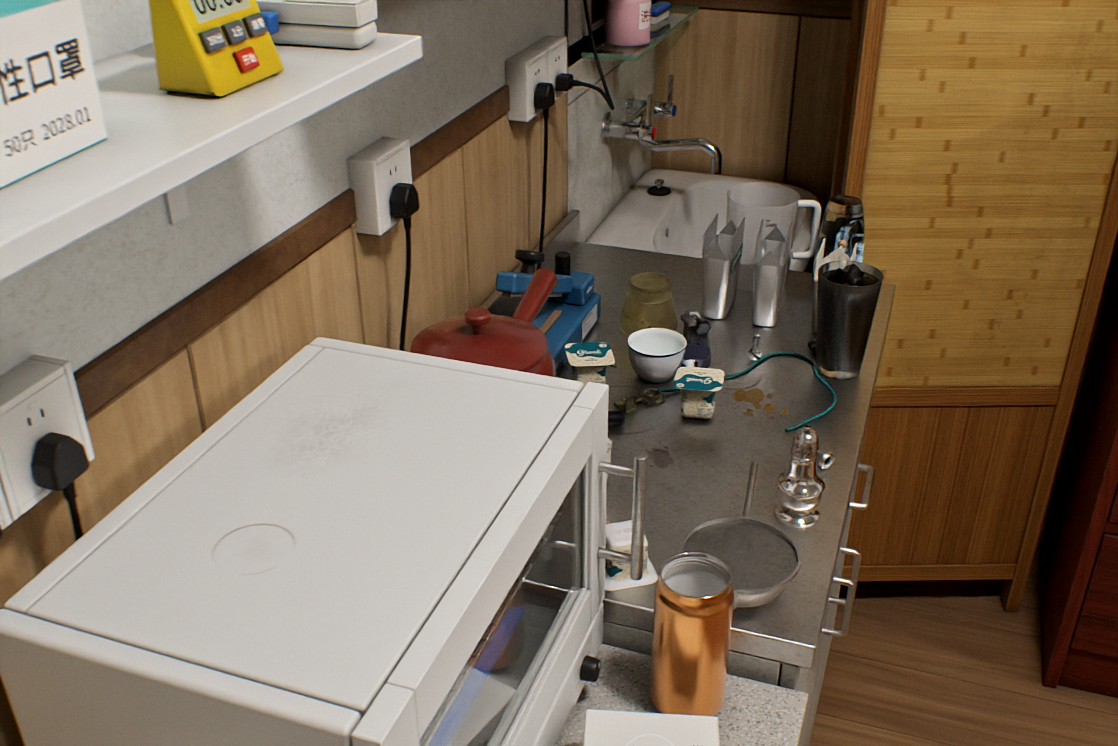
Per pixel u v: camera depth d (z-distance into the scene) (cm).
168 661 69.9
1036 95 183.3
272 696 67.3
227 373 105.3
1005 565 231.6
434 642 71.3
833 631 159.1
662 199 225.4
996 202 192.5
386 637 71.7
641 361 151.6
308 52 84.5
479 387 99.8
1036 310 202.9
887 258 197.6
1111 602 204.6
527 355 117.1
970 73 181.4
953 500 223.8
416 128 135.3
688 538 116.7
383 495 85.4
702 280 184.0
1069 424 239.9
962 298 201.6
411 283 140.1
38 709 75.4
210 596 75.3
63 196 57.4
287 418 95.3
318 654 70.4
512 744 89.9
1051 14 176.8
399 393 98.9
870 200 192.2
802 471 123.3
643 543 104.4
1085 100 183.7
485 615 78.1
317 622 73.0
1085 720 210.7
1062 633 211.5
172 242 95.1
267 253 108.0
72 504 81.5
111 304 89.1
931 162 188.9
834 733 208.7
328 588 76.0
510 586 82.5
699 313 173.3
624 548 115.4
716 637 101.9
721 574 104.2
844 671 222.8
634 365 153.2
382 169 121.8
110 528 81.9
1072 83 182.3
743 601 114.9
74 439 79.7
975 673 221.9
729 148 236.9
